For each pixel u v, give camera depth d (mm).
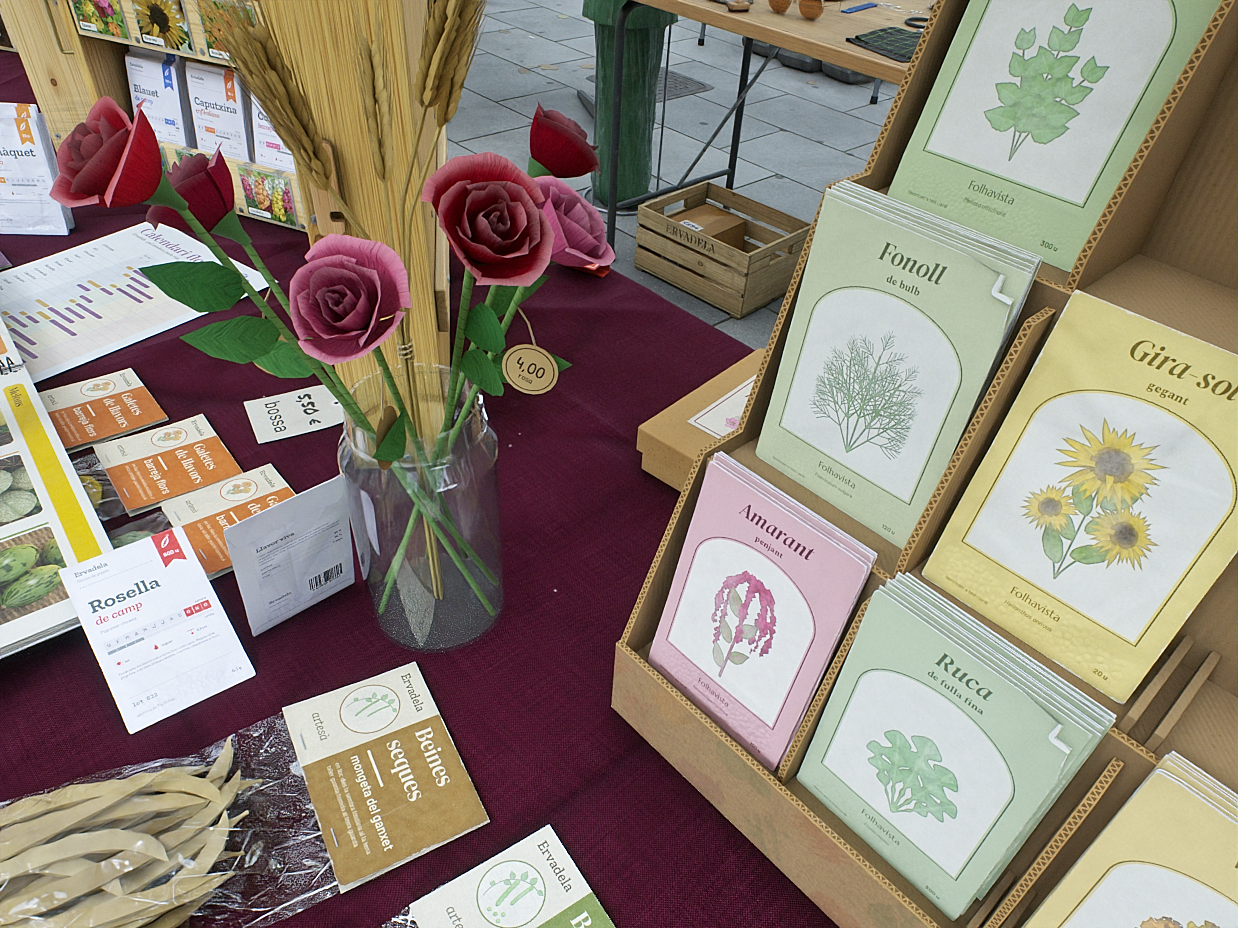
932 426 361
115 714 489
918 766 368
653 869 441
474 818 452
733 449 442
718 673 444
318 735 480
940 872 380
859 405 383
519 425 714
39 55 982
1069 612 342
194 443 666
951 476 352
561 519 632
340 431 693
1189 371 302
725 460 411
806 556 387
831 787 415
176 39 861
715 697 450
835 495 411
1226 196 339
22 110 852
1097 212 342
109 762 466
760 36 1800
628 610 570
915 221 344
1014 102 356
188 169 368
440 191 305
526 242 311
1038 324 325
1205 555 308
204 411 702
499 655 536
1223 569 306
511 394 746
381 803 454
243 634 536
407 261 402
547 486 659
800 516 386
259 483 636
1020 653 332
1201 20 310
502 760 482
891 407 372
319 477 650
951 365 346
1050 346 331
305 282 325
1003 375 332
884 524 397
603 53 2534
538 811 463
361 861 429
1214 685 347
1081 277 331
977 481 359
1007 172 361
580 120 3466
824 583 384
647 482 670
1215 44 298
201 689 500
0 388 664
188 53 867
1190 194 348
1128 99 329
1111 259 347
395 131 500
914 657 350
